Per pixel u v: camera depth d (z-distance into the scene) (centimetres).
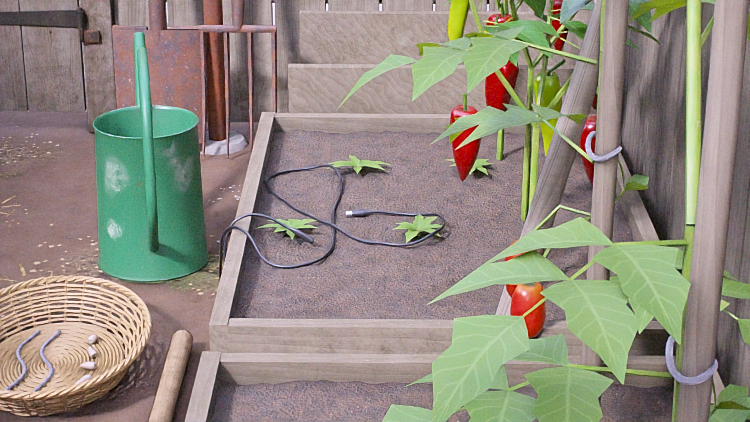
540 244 110.1
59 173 325.4
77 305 255.6
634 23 287.9
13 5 339.1
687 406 114.5
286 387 195.2
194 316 259.2
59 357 242.5
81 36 340.2
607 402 192.0
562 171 190.8
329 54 338.8
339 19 335.8
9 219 300.5
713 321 111.8
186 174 268.1
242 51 344.8
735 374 204.3
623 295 102.0
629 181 167.1
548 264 106.9
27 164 330.6
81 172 326.0
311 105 297.7
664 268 104.4
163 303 264.1
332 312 217.1
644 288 102.8
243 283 225.6
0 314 249.8
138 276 270.7
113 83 345.7
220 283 218.0
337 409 190.2
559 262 233.7
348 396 192.6
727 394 121.4
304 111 298.2
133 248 269.0
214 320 206.5
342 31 336.8
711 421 130.9
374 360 196.1
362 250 238.3
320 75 295.4
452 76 295.4
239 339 206.0
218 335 205.8
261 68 346.3
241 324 205.9
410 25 336.2
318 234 244.1
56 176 323.6
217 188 317.3
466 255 236.0
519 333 100.2
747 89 198.6
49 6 339.1
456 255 236.3
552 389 112.0
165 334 252.7
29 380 235.3
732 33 103.6
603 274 164.9
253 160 267.4
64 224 298.1
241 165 330.7
